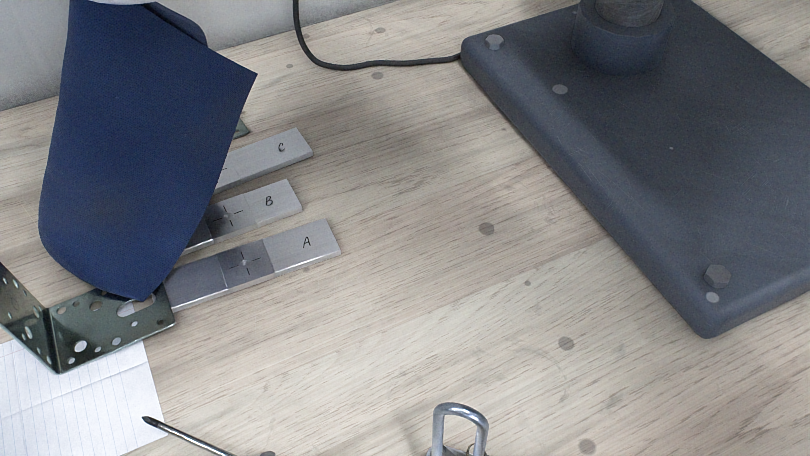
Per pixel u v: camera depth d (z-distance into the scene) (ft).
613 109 2.039
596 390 1.589
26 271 1.824
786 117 2.009
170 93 1.579
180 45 1.543
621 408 1.560
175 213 1.756
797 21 2.510
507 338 1.679
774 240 1.718
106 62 1.448
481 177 2.026
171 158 1.659
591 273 1.801
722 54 2.203
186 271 1.793
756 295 1.619
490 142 2.121
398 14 2.566
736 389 1.587
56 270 1.825
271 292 1.773
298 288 1.780
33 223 1.931
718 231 1.738
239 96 1.740
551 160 2.004
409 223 1.916
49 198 1.646
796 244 1.709
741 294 1.616
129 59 1.473
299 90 2.290
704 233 1.735
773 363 1.628
